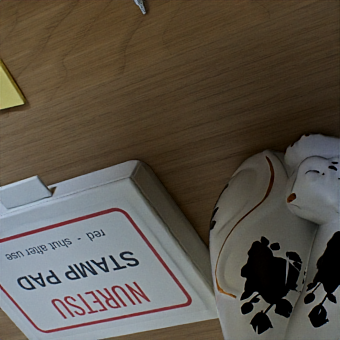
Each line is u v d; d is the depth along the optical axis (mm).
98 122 349
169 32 314
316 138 317
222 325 288
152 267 364
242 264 293
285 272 292
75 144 360
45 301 399
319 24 294
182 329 413
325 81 307
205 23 307
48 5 322
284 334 278
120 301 383
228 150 339
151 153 351
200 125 335
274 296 284
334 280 282
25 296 401
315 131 321
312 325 275
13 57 342
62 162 369
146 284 371
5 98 353
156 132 344
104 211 352
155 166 355
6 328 454
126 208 347
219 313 292
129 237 357
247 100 322
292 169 322
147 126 343
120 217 351
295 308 284
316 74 306
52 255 378
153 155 352
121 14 315
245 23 302
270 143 331
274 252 295
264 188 313
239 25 303
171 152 348
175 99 331
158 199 349
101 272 375
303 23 296
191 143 342
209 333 409
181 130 339
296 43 301
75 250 371
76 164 367
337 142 316
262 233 299
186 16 307
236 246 299
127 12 314
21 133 366
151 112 338
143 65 326
